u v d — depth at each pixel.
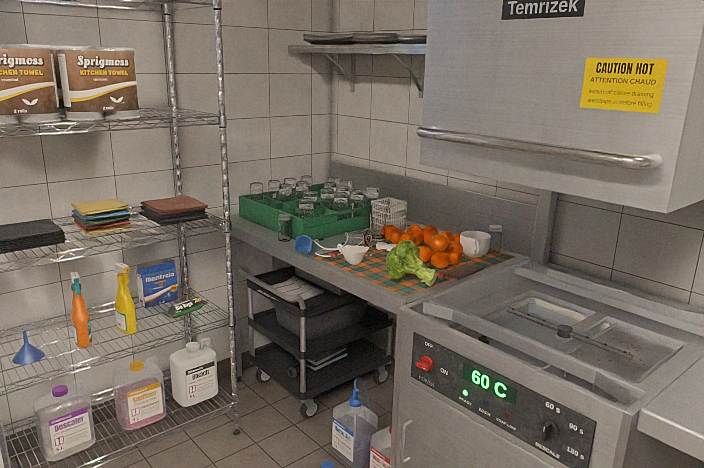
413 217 2.598
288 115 2.763
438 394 1.638
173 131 2.375
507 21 1.289
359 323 2.728
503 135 1.351
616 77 1.128
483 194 2.284
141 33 2.220
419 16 2.381
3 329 2.138
